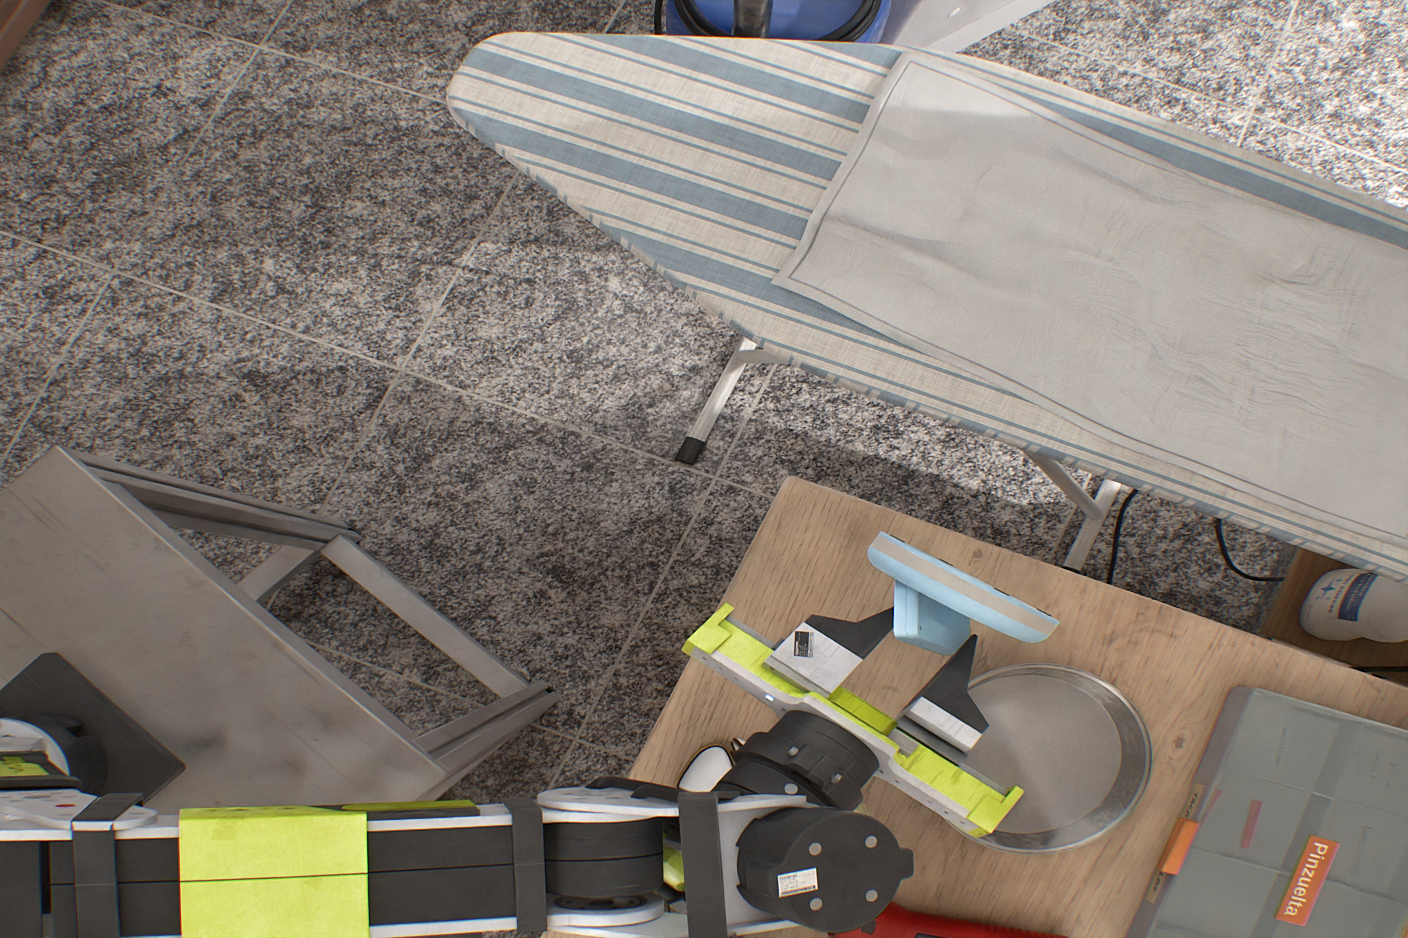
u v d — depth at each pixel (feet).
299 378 5.867
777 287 3.033
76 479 3.018
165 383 5.862
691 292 3.052
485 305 5.923
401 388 5.861
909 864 1.803
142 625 2.965
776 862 1.715
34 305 5.919
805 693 2.115
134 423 5.832
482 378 5.870
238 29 6.143
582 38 3.132
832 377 3.017
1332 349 3.006
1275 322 3.014
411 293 5.931
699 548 5.755
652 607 5.714
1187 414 2.966
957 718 2.097
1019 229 3.042
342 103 6.079
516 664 5.672
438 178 6.019
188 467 5.801
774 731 2.065
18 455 5.807
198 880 1.622
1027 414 2.989
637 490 5.794
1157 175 3.062
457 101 3.105
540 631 5.695
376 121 6.064
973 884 2.757
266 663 2.953
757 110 3.103
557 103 3.104
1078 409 2.978
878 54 3.128
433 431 5.831
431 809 1.768
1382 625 3.575
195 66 6.111
